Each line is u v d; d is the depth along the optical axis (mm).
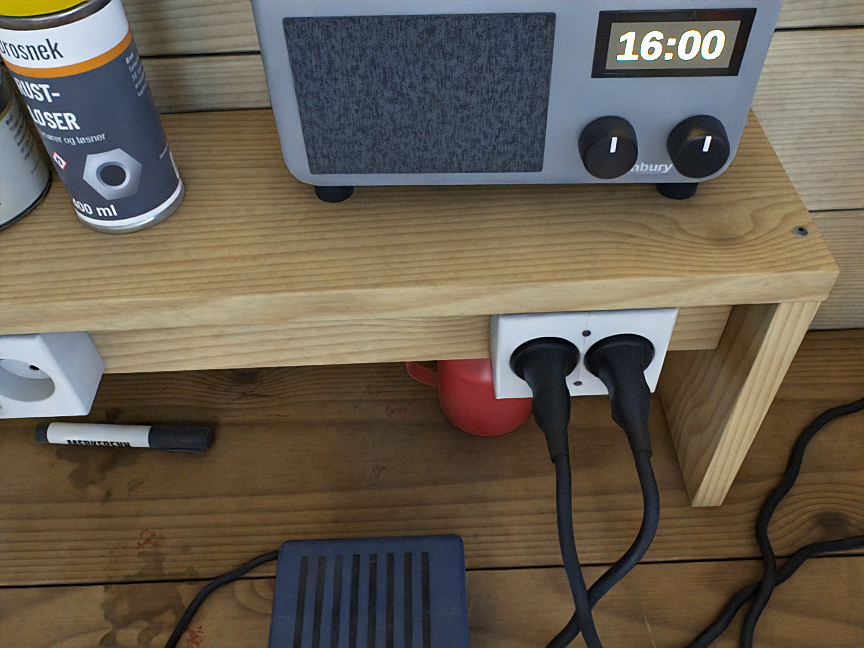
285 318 394
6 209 416
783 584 520
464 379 560
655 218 411
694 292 388
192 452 598
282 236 411
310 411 629
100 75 355
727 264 385
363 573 443
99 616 521
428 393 638
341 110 370
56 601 529
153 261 401
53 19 329
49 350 421
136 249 407
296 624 424
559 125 375
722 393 488
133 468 598
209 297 382
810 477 574
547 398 401
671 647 495
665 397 612
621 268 386
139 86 378
